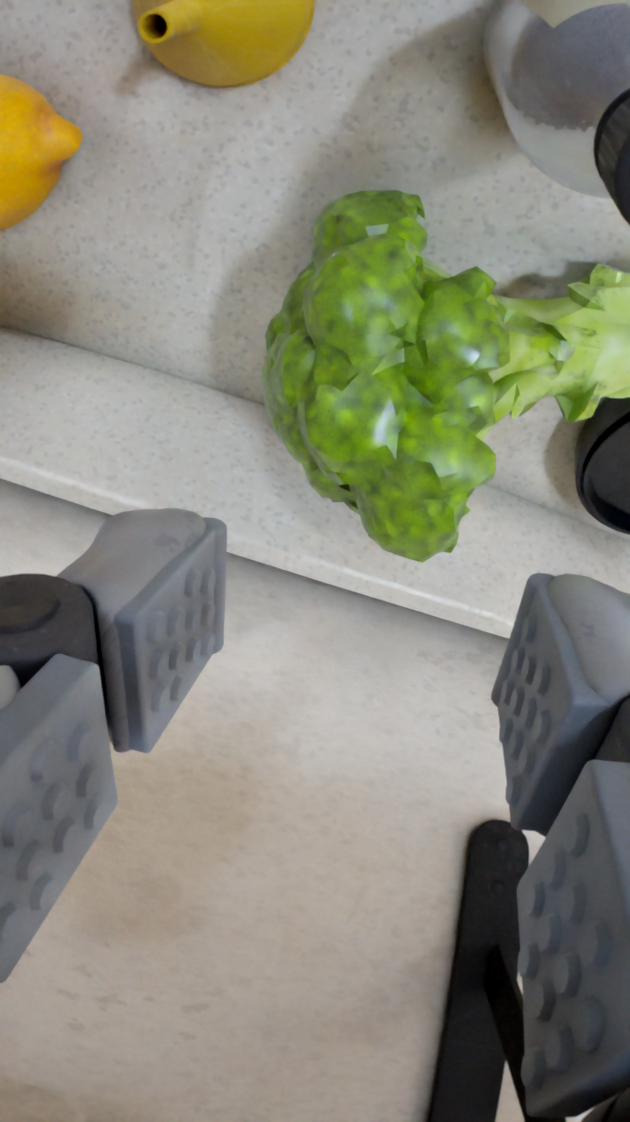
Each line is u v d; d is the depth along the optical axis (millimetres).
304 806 288
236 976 235
